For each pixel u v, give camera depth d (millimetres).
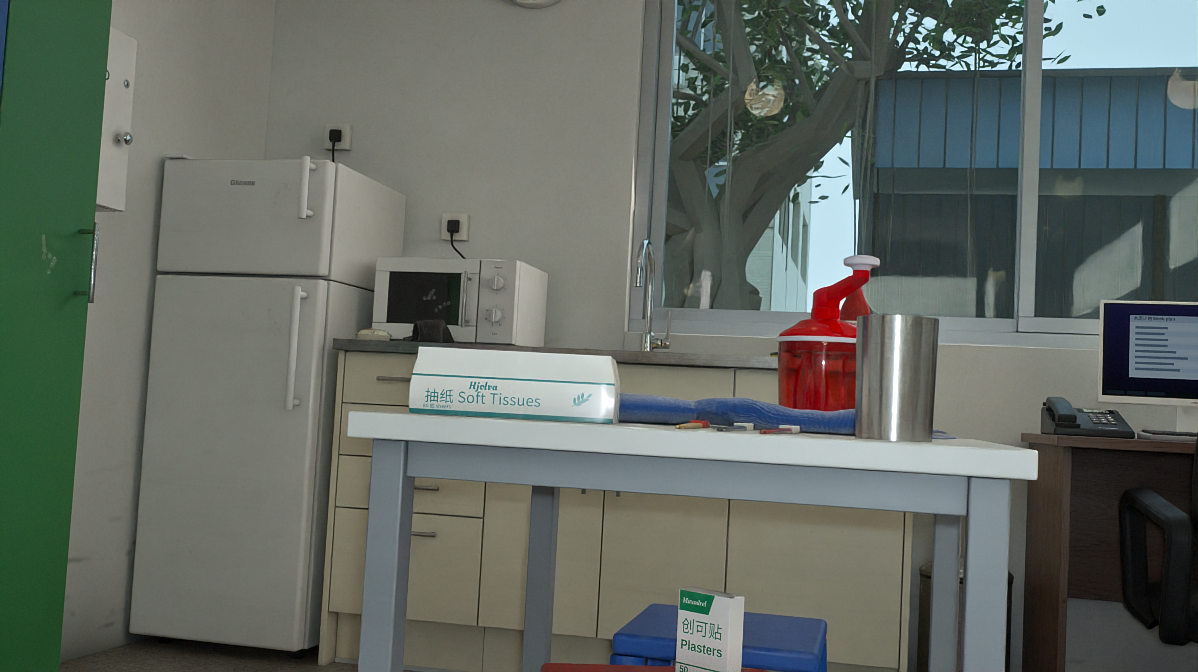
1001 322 3515
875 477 1147
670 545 3033
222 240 3347
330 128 3929
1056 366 3371
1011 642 3347
